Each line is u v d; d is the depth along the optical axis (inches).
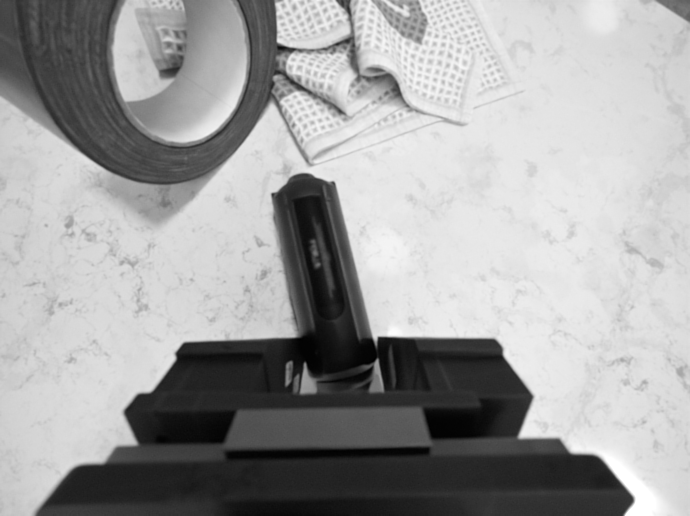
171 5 8.43
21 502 6.49
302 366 5.96
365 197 7.84
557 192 8.01
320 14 7.72
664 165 8.23
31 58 3.44
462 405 2.33
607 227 7.89
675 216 7.99
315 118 7.74
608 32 8.89
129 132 5.00
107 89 4.32
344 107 7.45
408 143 8.13
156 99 6.80
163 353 7.07
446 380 2.75
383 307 7.39
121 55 8.33
